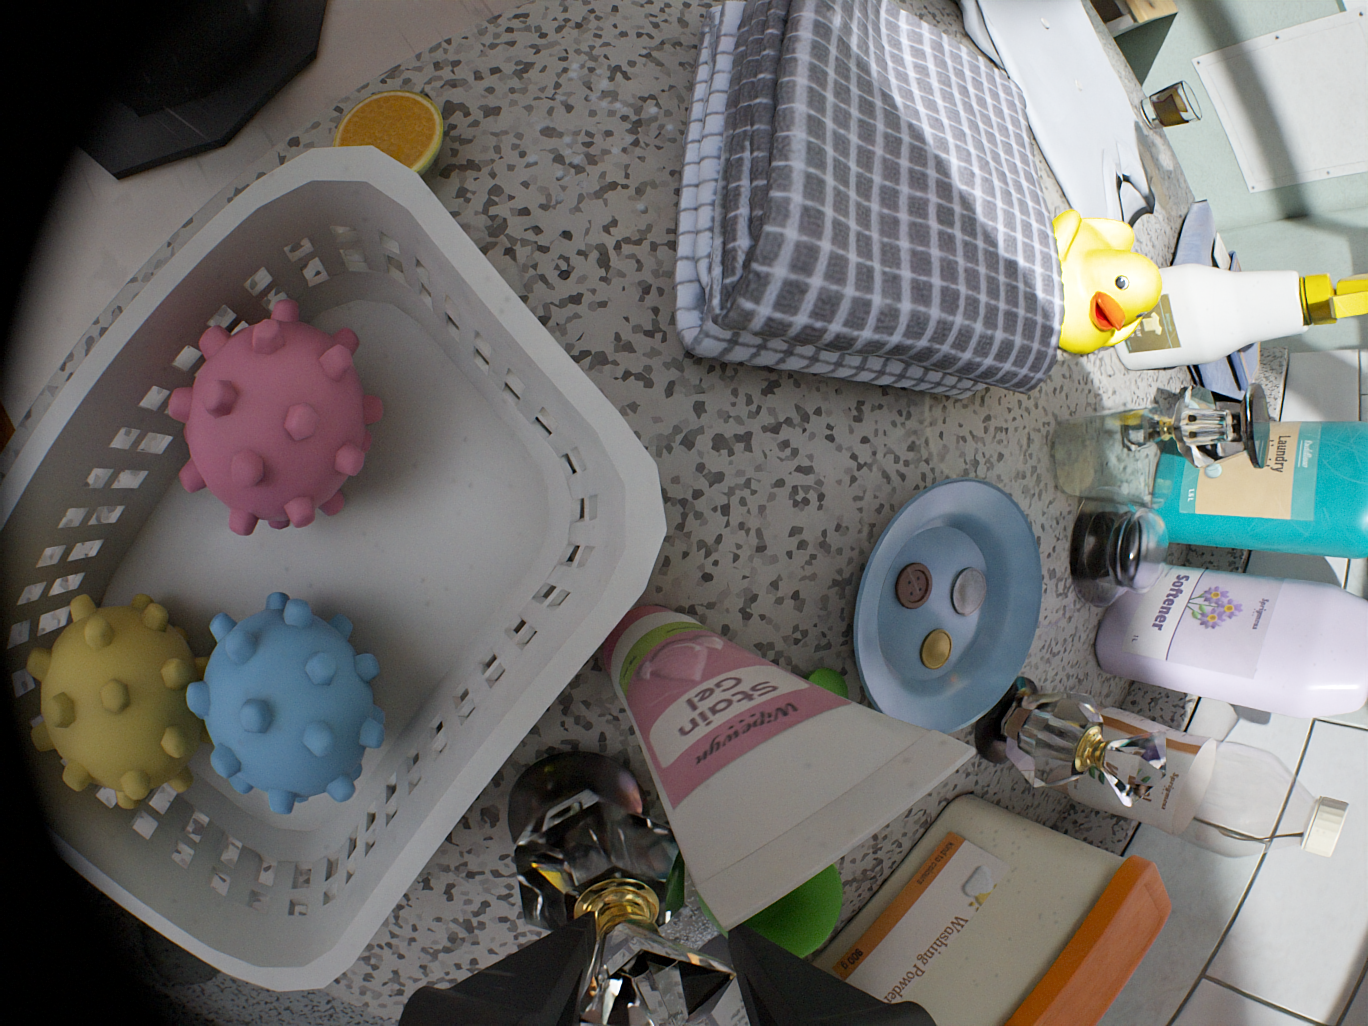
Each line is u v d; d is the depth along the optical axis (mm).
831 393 233
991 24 263
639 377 187
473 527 153
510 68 140
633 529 132
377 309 128
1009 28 280
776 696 126
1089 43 348
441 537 147
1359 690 217
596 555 142
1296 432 327
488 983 67
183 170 135
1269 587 299
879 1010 74
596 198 170
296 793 85
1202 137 785
